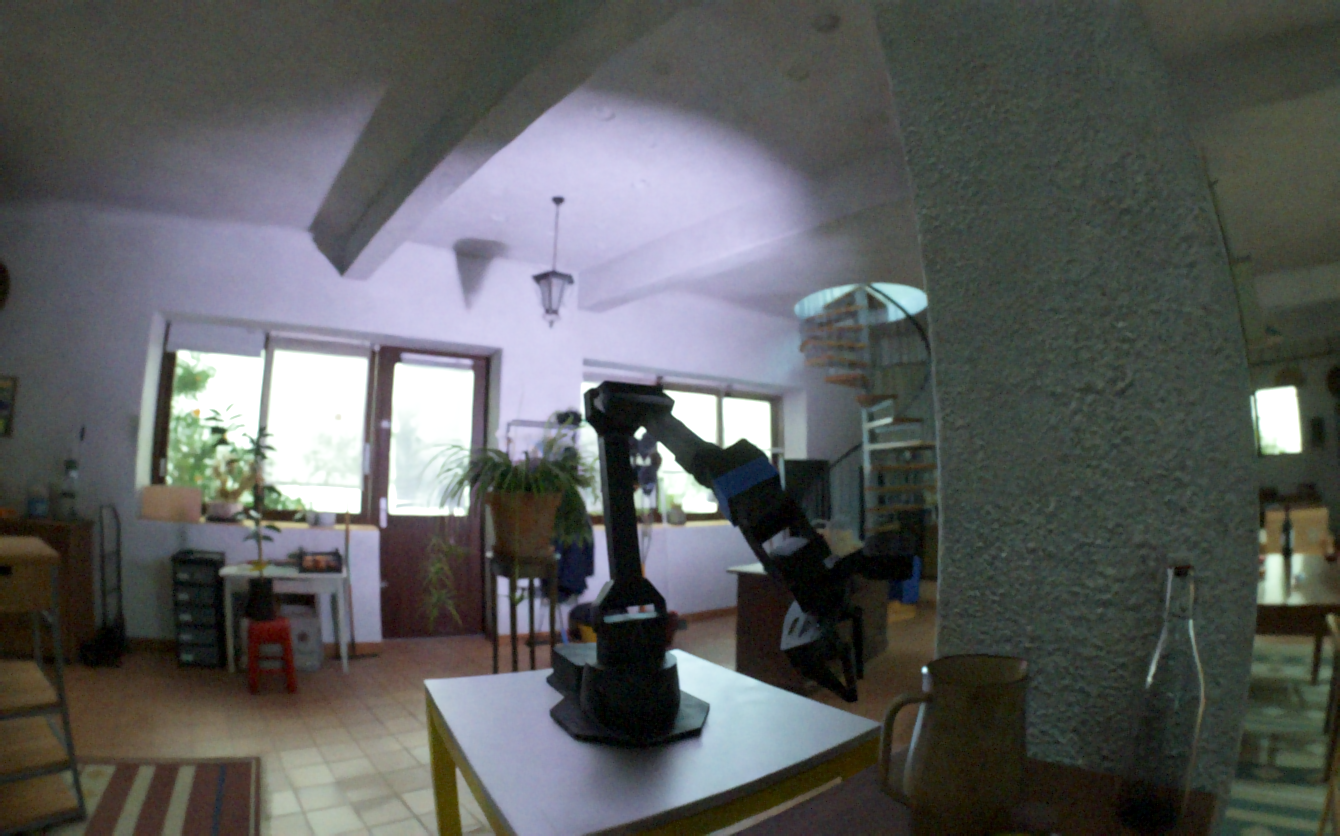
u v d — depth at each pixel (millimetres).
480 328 4523
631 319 5308
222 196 3082
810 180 3316
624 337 5245
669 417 706
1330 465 4483
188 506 3220
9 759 971
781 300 5774
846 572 503
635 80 2470
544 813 450
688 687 822
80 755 1458
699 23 2077
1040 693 522
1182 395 430
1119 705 439
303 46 1934
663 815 459
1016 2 574
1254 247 3246
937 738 390
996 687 370
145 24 1543
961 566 643
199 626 2837
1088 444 519
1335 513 4348
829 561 522
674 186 3518
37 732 1185
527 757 567
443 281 4391
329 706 2660
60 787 1147
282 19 1750
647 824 449
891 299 5174
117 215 2972
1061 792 418
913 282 5058
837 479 6603
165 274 3200
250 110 2290
